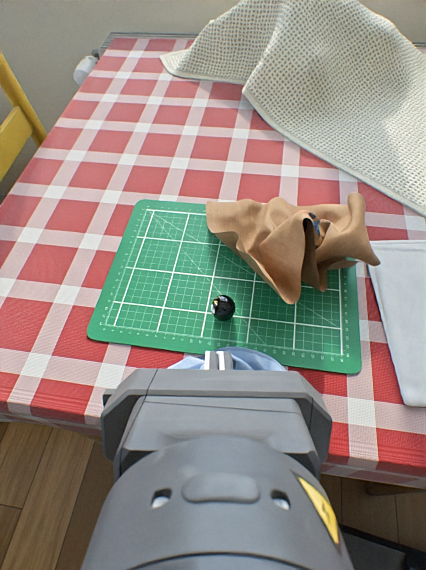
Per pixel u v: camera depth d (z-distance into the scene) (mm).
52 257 470
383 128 590
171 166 561
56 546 916
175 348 392
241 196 519
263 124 612
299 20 577
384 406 352
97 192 535
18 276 455
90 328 409
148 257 461
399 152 556
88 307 427
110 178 551
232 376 197
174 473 110
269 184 531
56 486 992
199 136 600
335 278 433
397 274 432
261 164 556
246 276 440
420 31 818
